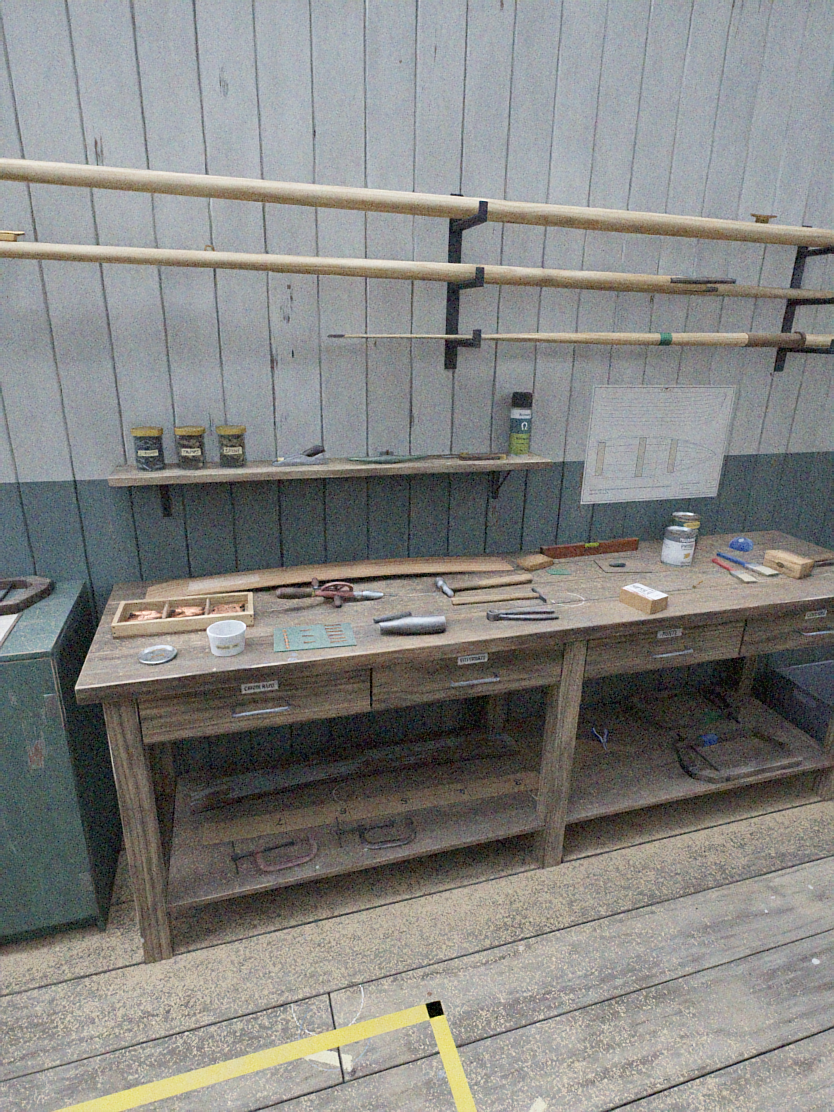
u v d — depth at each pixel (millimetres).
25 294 1642
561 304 2071
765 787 2463
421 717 2435
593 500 2346
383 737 2413
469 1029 1583
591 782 2192
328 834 1938
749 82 2017
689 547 2168
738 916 1911
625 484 2364
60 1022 1576
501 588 1975
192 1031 1563
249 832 1933
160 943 1711
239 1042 1542
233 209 1716
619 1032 1585
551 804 1973
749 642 2002
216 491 1941
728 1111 1430
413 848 1894
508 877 2028
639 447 2330
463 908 1915
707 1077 1494
